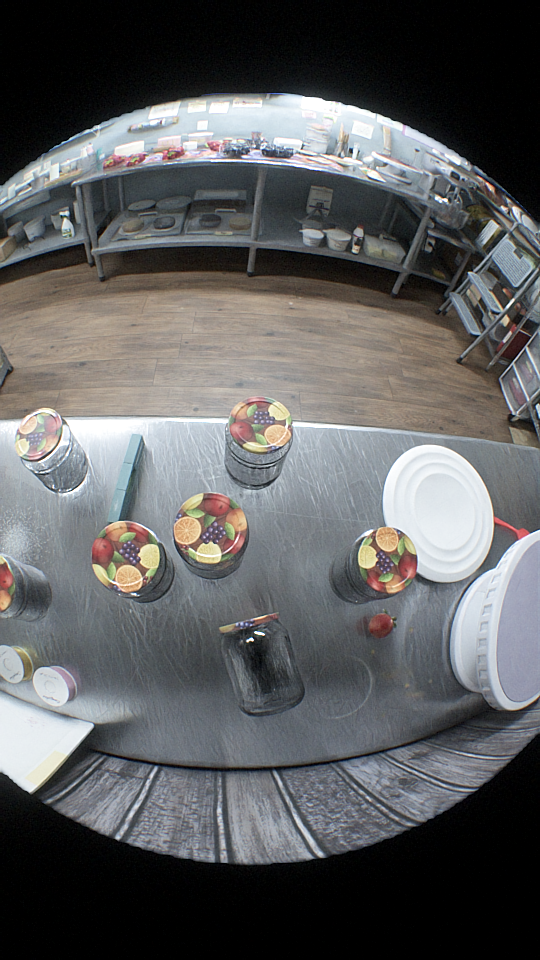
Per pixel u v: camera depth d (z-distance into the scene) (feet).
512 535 1.967
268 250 7.404
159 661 1.572
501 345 5.919
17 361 5.698
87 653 1.540
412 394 6.015
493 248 5.053
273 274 6.991
